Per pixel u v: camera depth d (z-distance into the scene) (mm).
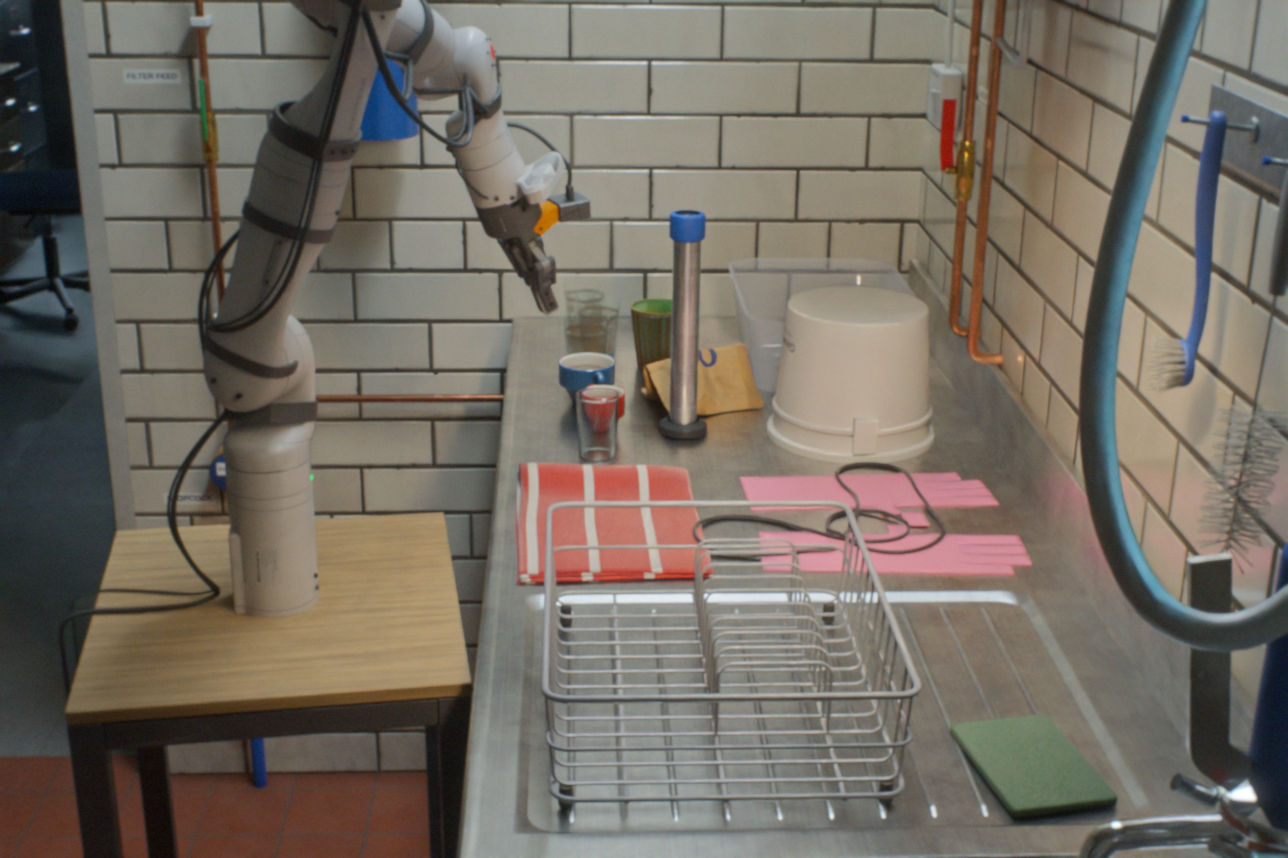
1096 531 556
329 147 1647
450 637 1833
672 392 2304
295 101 1701
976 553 1965
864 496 2119
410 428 2940
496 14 2695
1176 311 1635
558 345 2695
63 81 8053
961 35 2523
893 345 2199
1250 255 1456
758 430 2343
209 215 2789
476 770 1511
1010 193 2249
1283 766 651
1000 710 1640
